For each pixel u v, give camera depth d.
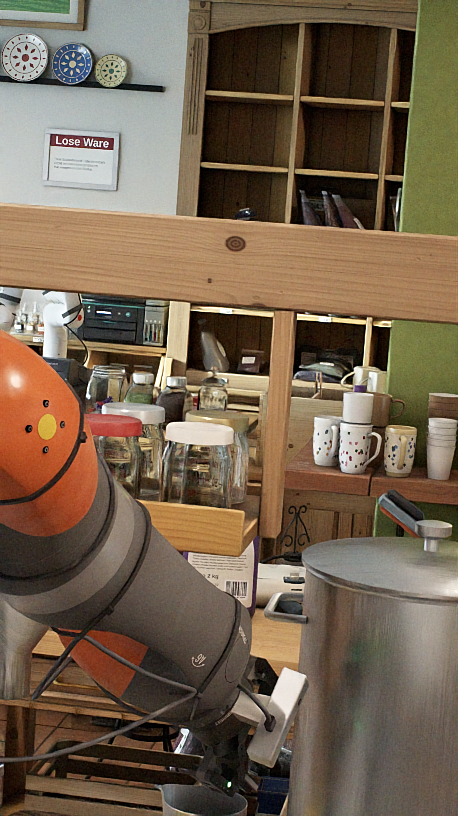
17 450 1.166
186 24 7.512
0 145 7.717
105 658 1.477
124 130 7.613
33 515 1.223
